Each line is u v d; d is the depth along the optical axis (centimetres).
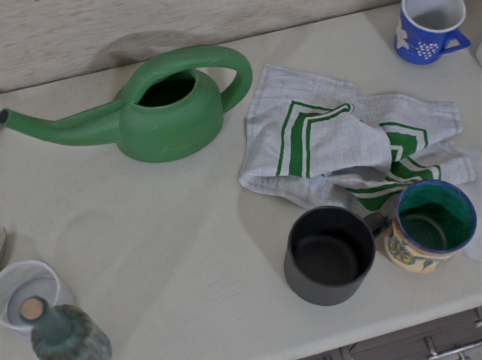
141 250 73.6
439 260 66.0
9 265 66.3
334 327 69.4
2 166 78.8
